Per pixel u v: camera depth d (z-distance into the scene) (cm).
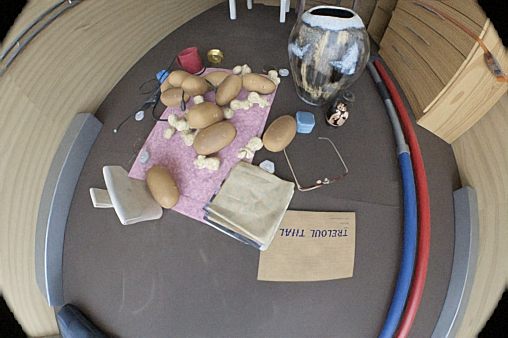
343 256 31.2
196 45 70.8
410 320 15.5
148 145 44.2
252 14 95.9
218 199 36.0
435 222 31.2
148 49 76.1
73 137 36.9
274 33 74.8
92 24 28.0
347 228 33.8
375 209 35.6
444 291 17.7
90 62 40.1
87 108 49.4
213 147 38.3
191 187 38.8
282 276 30.4
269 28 78.9
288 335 24.1
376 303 24.8
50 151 32.0
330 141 43.8
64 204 32.9
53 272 19.1
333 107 39.8
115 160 43.2
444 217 31.0
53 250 23.0
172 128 43.4
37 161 24.7
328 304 26.9
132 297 26.7
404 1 25.7
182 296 28.5
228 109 44.7
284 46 66.9
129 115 51.0
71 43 23.3
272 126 38.9
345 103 36.5
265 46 66.6
